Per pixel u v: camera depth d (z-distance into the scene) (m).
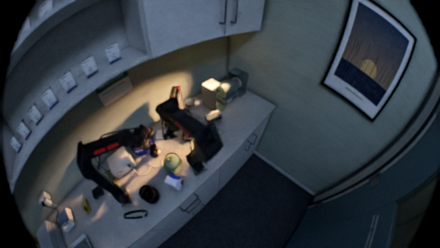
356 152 0.756
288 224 1.193
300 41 0.708
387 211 0.223
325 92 0.776
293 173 1.485
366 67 0.454
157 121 0.979
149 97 0.824
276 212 1.305
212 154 0.435
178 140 0.881
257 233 1.152
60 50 0.223
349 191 0.734
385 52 0.297
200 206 1.145
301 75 0.849
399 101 0.328
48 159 0.304
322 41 0.601
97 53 0.404
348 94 0.638
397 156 0.335
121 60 0.402
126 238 0.432
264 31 0.837
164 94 0.915
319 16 0.513
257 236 1.128
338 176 0.994
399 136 0.366
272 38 0.833
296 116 1.073
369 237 0.233
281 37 0.783
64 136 0.400
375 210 0.327
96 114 0.556
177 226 0.959
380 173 0.457
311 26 0.592
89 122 0.532
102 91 0.531
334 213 0.739
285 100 1.070
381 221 0.225
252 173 1.641
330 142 0.929
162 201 0.616
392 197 0.240
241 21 0.639
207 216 1.278
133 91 0.703
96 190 0.541
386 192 0.313
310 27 0.601
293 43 0.751
